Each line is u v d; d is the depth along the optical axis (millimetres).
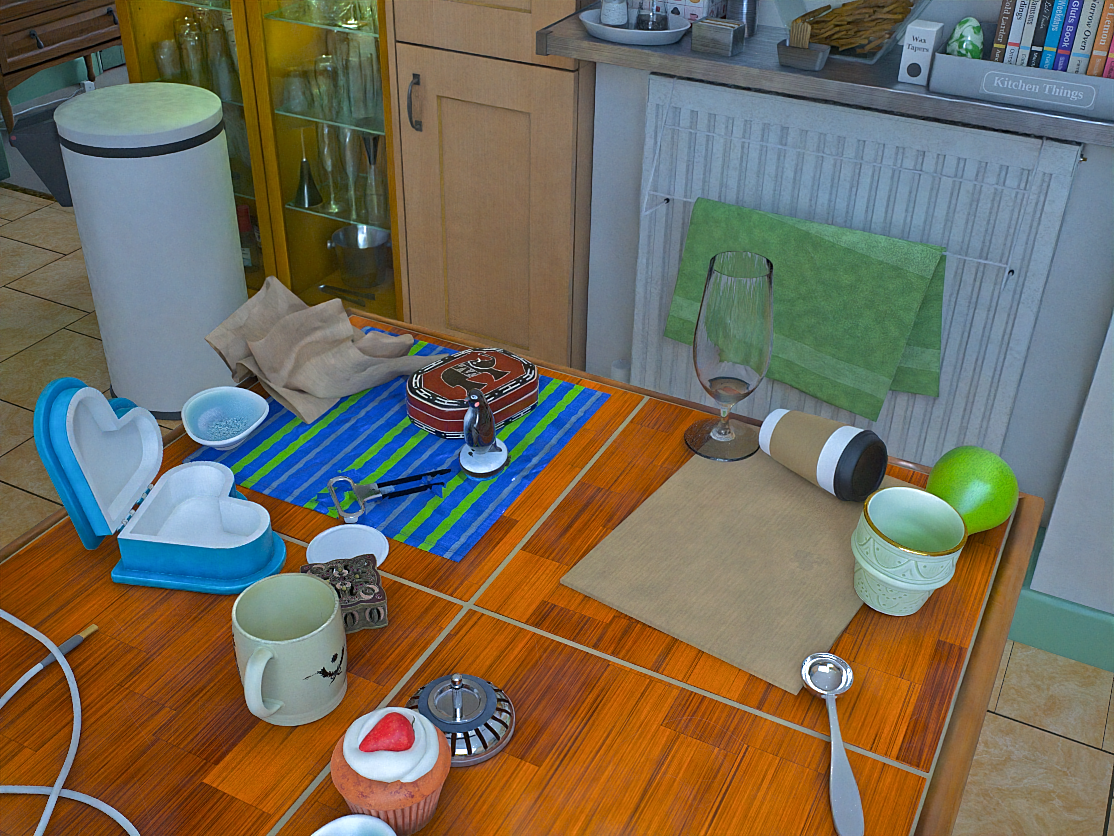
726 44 1936
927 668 898
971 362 2107
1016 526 1046
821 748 831
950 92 1794
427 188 2523
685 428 1167
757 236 2045
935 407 2181
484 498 1065
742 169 2137
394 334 1314
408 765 733
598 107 2346
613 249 2489
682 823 776
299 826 770
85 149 2461
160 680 875
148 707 853
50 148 2533
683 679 884
